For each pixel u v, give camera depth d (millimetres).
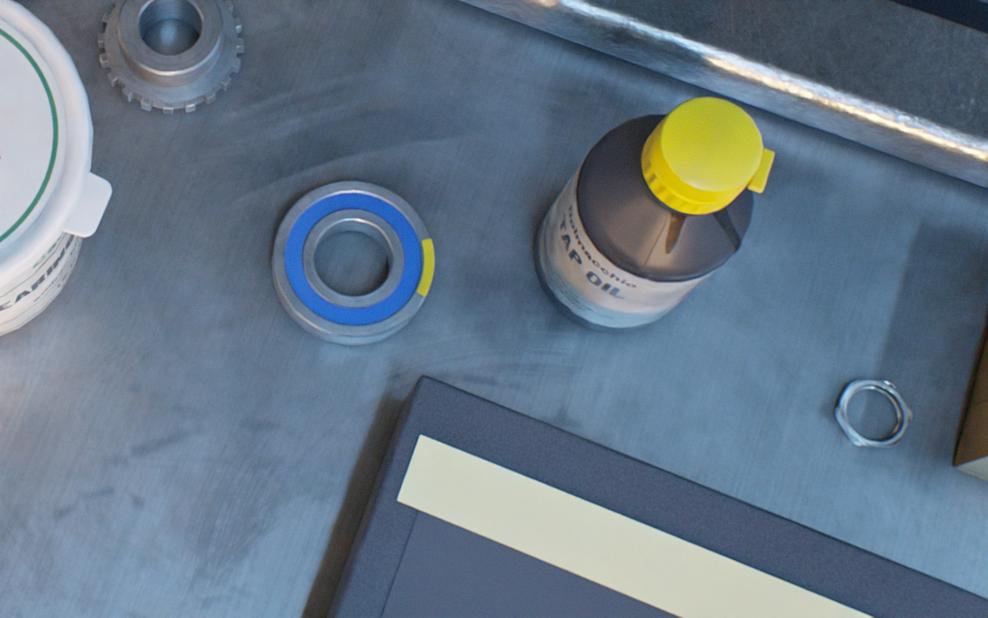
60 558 651
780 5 687
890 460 664
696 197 548
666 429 667
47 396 670
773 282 685
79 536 654
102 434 665
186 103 698
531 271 686
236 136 703
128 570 650
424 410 615
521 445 611
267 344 676
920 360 676
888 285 685
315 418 668
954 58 680
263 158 700
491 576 597
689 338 678
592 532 601
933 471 663
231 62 703
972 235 691
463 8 721
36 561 651
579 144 702
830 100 677
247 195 695
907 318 681
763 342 678
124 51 690
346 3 721
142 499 658
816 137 704
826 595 596
